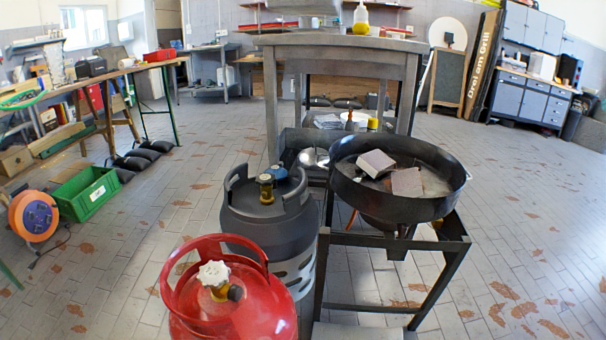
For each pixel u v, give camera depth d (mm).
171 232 1110
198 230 1134
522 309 662
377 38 715
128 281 823
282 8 786
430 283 855
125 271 865
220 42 3448
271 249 618
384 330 663
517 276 805
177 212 1248
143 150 1763
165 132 2401
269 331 403
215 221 1199
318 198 1107
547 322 579
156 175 1599
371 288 861
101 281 794
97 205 1209
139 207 1268
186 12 3239
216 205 1316
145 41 3555
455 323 683
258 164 1741
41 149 1274
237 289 399
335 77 3403
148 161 1675
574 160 1949
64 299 669
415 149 719
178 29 5302
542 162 1858
